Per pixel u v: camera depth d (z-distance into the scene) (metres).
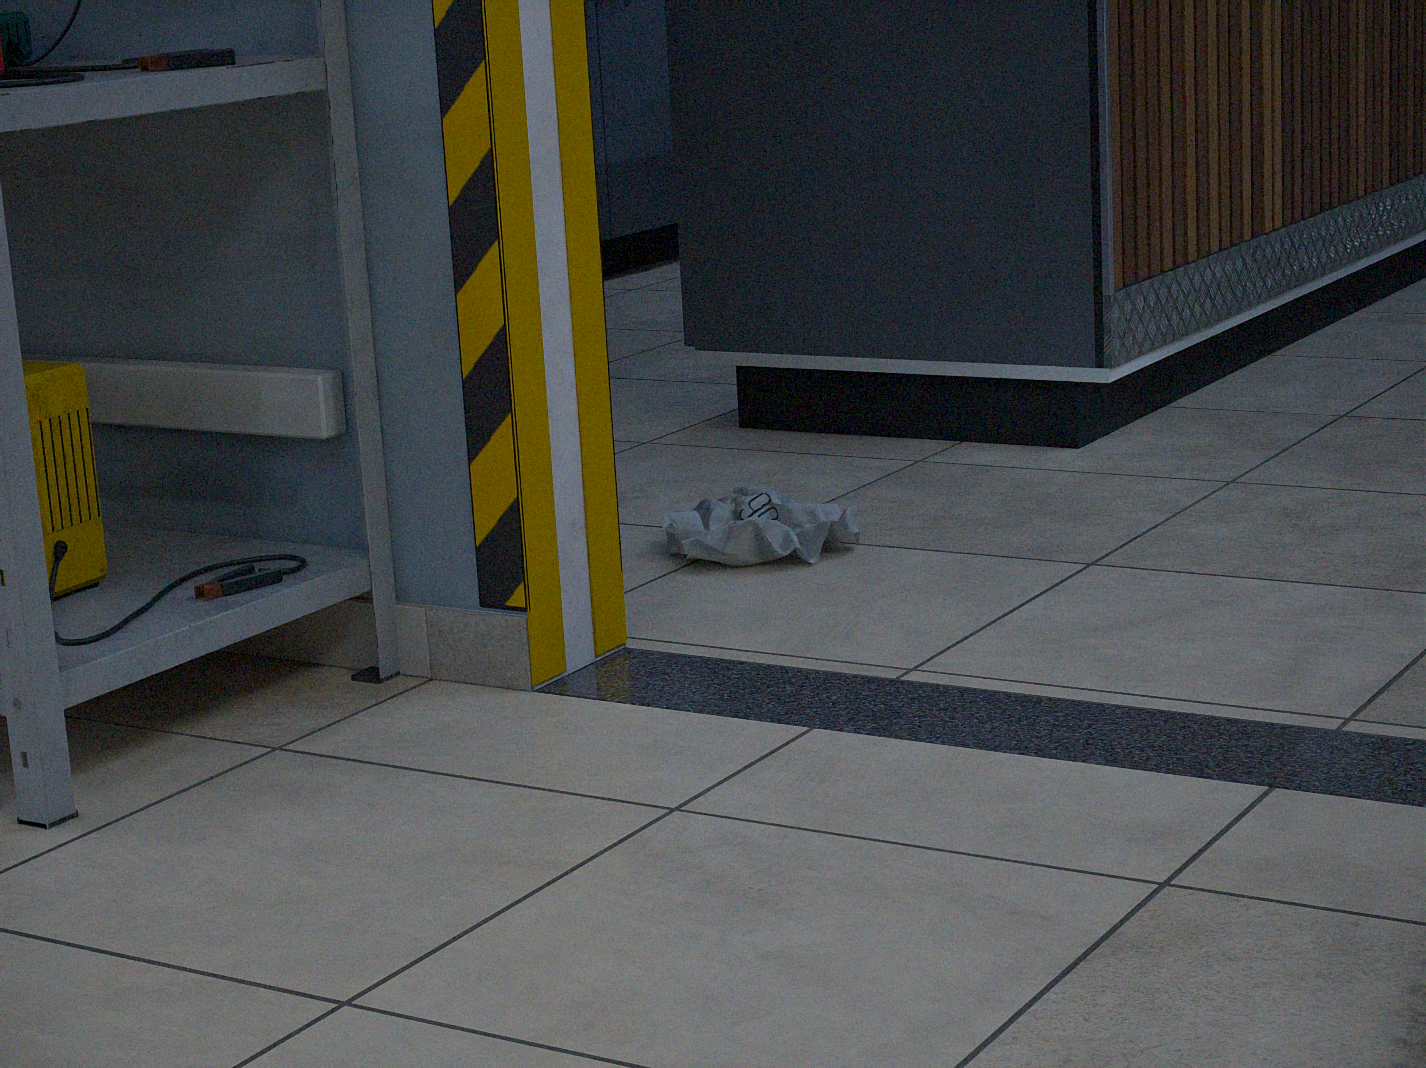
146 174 2.495
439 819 2.061
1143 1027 1.611
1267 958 1.703
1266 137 3.617
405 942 1.815
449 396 2.363
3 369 2.012
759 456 3.354
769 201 3.414
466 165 2.290
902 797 2.049
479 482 2.364
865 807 2.032
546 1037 1.648
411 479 2.409
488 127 2.268
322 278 2.410
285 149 2.398
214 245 2.470
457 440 2.370
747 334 3.479
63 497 2.309
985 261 3.271
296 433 2.424
